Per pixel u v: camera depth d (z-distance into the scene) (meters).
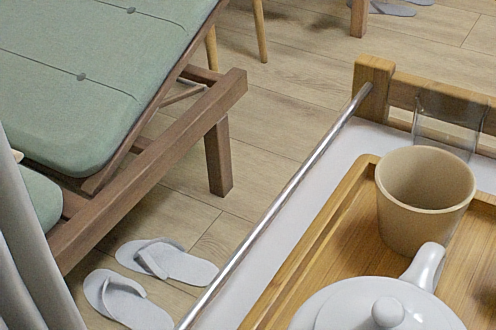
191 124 1.330
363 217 0.510
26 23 1.364
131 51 1.256
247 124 1.802
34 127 1.210
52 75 1.269
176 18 1.278
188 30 1.283
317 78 1.956
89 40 1.297
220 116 1.429
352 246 0.488
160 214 1.554
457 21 2.175
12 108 1.247
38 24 1.355
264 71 1.996
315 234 0.476
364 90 0.577
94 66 1.257
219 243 1.477
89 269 1.435
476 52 2.028
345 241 0.492
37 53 1.310
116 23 1.305
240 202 1.573
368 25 2.179
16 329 0.865
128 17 1.307
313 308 0.341
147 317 1.328
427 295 0.345
